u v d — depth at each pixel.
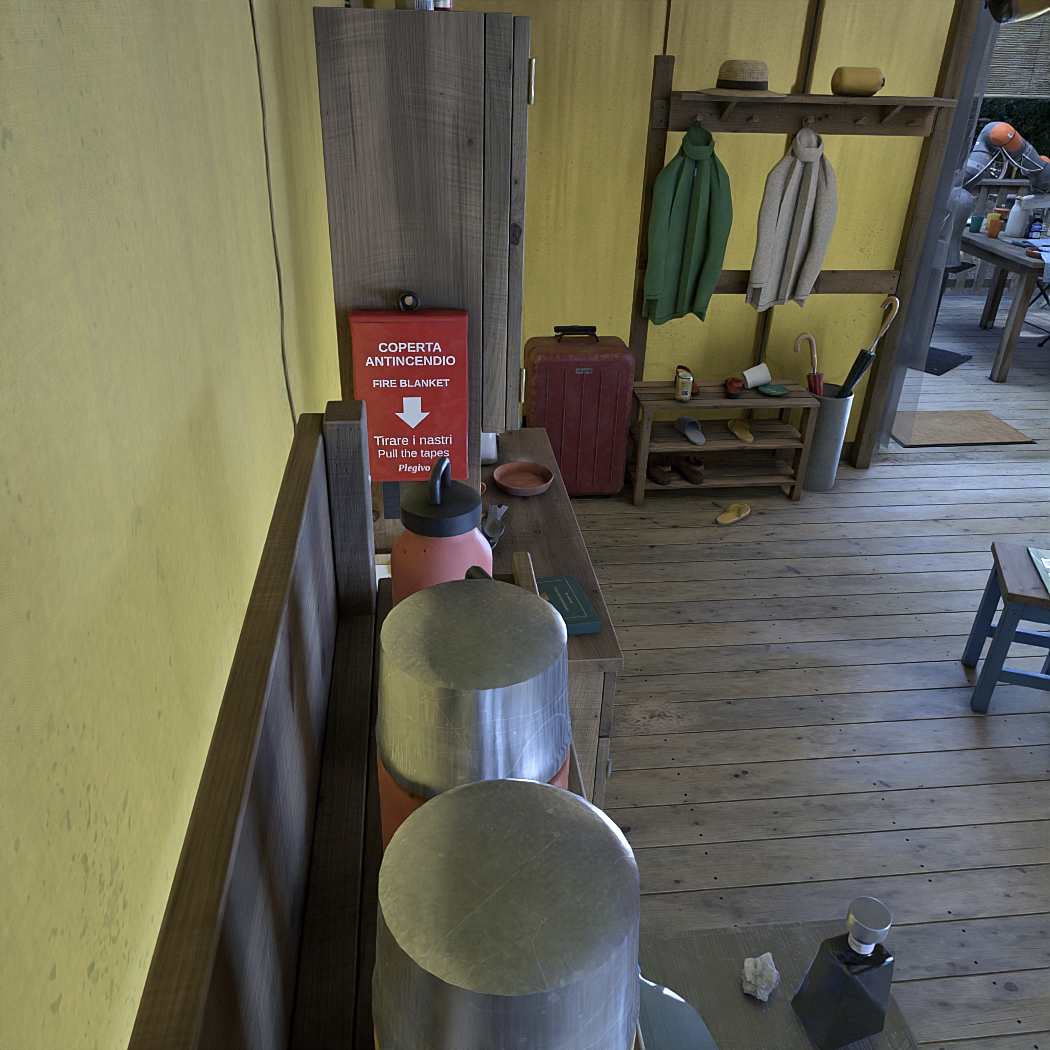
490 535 1.820
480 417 1.309
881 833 2.354
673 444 3.846
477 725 0.294
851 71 3.350
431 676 0.292
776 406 3.781
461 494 0.557
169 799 0.564
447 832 0.232
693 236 3.612
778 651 3.040
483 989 0.198
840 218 3.843
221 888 0.312
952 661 3.018
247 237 0.904
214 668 0.704
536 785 0.248
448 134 1.118
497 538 1.838
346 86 1.079
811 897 2.173
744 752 2.607
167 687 0.570
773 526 3.814
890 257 3.950
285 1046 0.418
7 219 0.363
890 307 3.981
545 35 3.379
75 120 0.449
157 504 0.566
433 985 0.203
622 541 3.666
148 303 0.560
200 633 0.663
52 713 0.392
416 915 0.210
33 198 0.389
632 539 3.682
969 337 6.340
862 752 2.621
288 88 1.225
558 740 0.319
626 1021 0.228
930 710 2.794
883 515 3.930
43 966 0.377
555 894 0.217
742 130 3.509
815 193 3.583
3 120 0.362
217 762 0.364
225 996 0.301
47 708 0.387
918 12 3.480
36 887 0.373
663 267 3.662
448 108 1.104
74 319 0.432
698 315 3.837
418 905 0.213
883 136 3.695
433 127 1.112
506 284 1.218
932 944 2.070
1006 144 5.206
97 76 0.481
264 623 0.449
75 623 0.421
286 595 0.472
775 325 4.052
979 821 2.400
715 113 3.467
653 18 3.393
